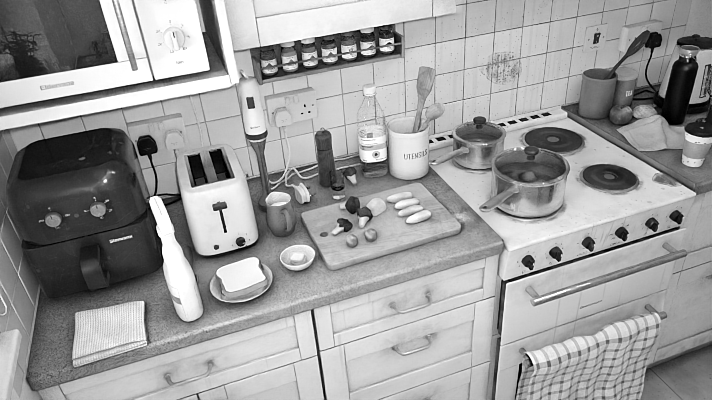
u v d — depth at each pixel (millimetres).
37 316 1311
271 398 1458
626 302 1725
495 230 1497
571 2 1859
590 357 1655
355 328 1428
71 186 1213
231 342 1311
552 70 1968
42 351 1218
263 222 1568
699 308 1959
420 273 1382
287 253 1414
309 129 1764
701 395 2074
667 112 1875
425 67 1664
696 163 1649
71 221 1241
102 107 1133
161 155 1644
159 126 1563
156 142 1586
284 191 1697
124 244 1311
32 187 1198
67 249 1270
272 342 1364
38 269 1274
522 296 1541
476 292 1515
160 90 1155
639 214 1541
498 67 1886
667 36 2068
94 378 1230
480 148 1706
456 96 1887
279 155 1773
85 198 1226
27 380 1165
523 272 1513
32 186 1199
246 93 1422
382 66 1743
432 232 1445
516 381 1732
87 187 1223
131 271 1352
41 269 1274
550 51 1926
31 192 1193
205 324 1253
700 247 1779
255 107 1448
